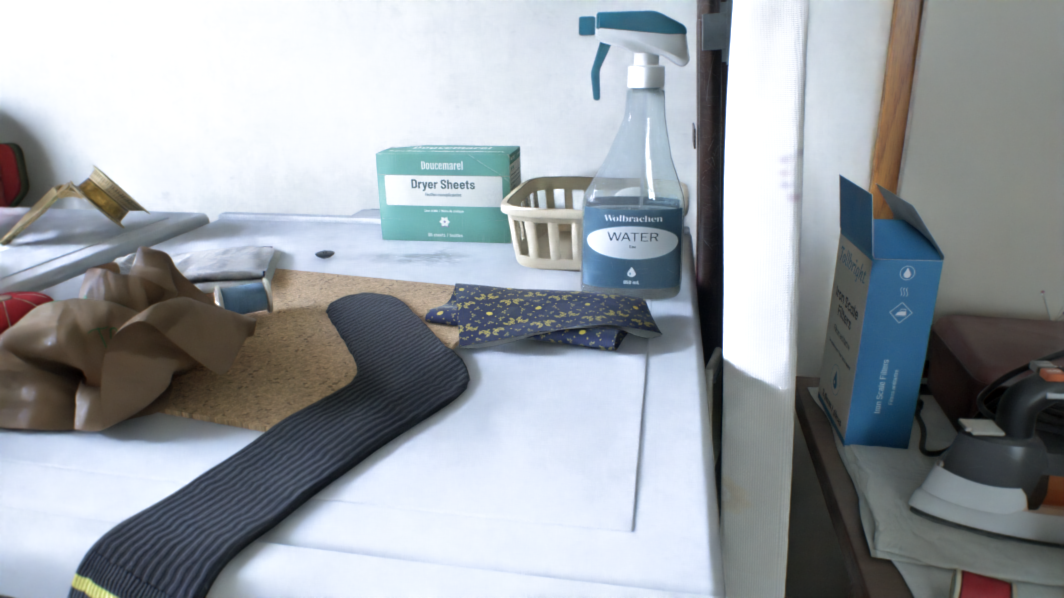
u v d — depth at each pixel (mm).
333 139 1126
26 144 1230
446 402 489
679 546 352
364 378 513
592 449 436
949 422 878
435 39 1047
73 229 960
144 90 1156
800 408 943
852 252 822
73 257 833
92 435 454
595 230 668
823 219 1034
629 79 637
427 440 448
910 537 666
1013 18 876
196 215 1040
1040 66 888
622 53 1008
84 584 342
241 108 1136
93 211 1073
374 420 457
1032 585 608
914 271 752
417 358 545
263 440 437
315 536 362
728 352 575
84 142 1208
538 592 322
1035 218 949
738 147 518
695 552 348
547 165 1080
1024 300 987
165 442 446
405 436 452
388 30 1055
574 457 428
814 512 1194
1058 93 894
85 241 898
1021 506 652
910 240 762
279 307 665
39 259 822
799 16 472
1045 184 933
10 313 593
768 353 553
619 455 429
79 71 1165
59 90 1183
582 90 1035
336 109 1109
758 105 502
